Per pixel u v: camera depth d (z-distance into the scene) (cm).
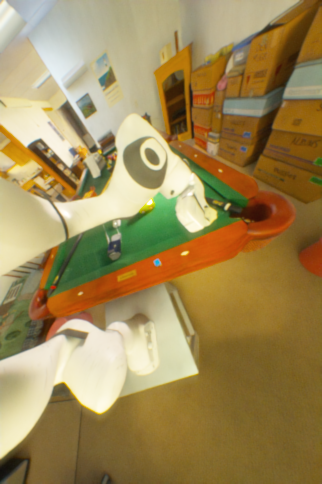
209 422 64.7
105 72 214.2
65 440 84.7
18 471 79.8
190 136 260.8
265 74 96.3
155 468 64.2
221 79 135.0
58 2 161.7
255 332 74.9
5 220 8.3
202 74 148.7
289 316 72.7
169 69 192.9
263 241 39.1
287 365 64.1
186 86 201.7
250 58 100.8
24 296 124.4
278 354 67.1
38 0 144.7
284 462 51.8
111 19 178.6
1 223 8.1
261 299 81.7
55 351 22.1
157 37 198.7
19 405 15.2
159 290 61.2
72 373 23.6
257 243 40.9
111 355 25.0
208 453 60.2
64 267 72.7
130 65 214.4
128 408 80.5
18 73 225.9
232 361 72.6
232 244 37.6
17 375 16.6
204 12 152.1
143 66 218.4
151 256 47.5
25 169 598.3
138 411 77.8
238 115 129.6
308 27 80.2
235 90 123.6
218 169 58.5
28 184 609.6
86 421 85.8
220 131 165.6
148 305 59.5
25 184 606.7
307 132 82.0
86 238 83.3
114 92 234.8
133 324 45.9
